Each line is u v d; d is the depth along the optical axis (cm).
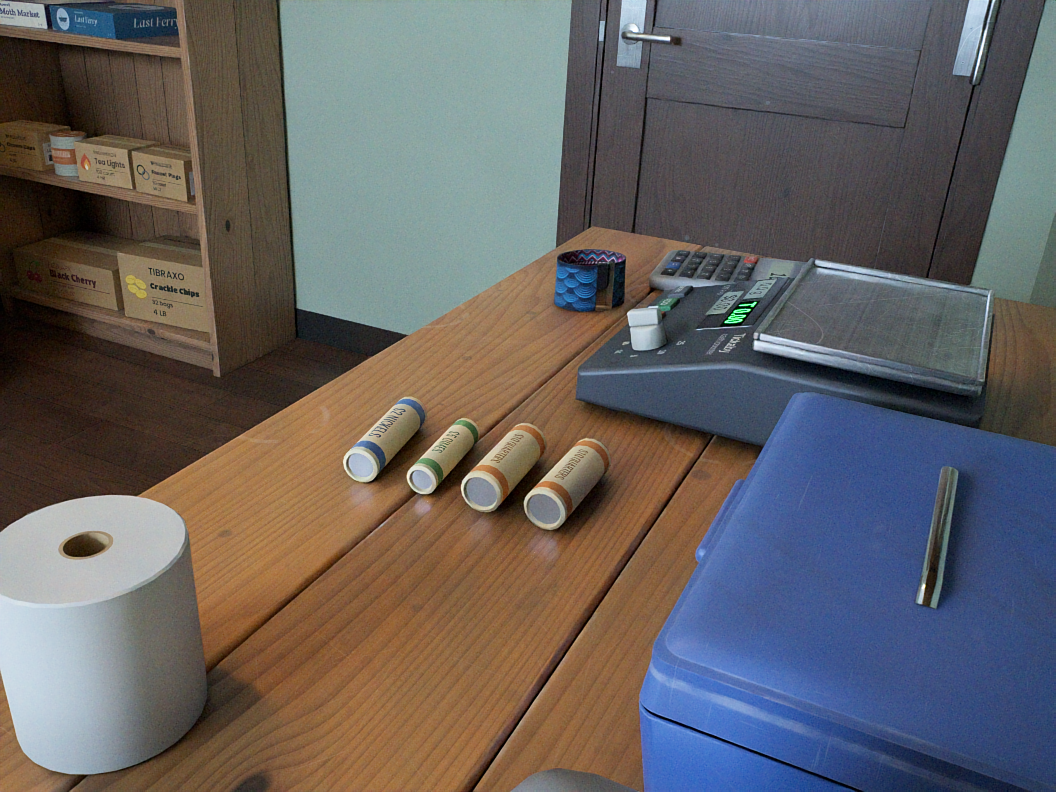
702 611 33.7
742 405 60.4
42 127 284.2
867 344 59.5
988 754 28.6
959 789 28.8
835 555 37.2
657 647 32.6
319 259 290.6
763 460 44.6
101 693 34.5
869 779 30.0
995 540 38.7
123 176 267.2
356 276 286.8
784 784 31.6
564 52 233.0
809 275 71.6
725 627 32.9
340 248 285.5
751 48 213.8
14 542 35.7
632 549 51.6
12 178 298.3
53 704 34.4
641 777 37.3
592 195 244.4
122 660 34.4
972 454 45.3
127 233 319.2
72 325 301.2
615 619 46.0
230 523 51.6
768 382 59.0
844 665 31.4
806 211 223.1
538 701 40.8
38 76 298.2
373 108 262.5
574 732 39.3
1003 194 202.6
